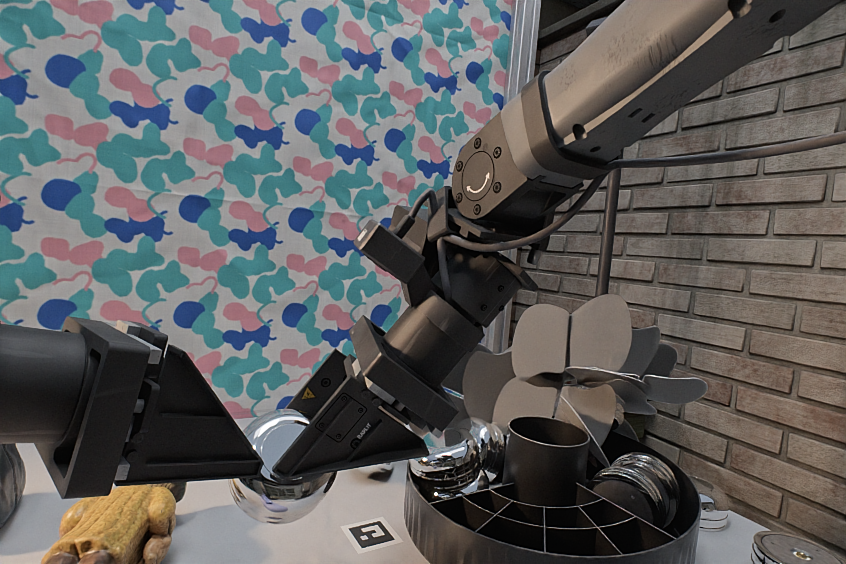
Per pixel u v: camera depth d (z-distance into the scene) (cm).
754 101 118.3
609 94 24.8
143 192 66.3
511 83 93.9
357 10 78.8
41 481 53.0
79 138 62.2
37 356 22.7
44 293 62.0
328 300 81.2
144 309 67.8
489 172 32.6
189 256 70.0
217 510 50.3
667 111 25.9
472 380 60.0
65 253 62.7
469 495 47.5
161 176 67.2
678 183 135.6
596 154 28.8
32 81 59.3
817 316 105.4
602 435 57.6
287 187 76.0
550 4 343.2
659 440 137.0
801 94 109.8
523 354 59.7
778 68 114.1
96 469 22.3
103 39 62.5
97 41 62.2
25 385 22.0
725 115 124.3
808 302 107.4
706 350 126.2
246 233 73.6
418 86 85.6
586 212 164.5
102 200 64.1
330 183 79.4
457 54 89.0
